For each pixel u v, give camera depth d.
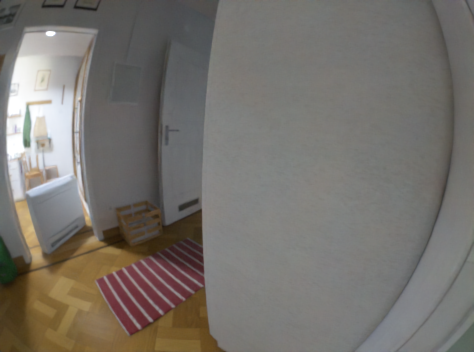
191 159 2.143
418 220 0.235
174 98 1.701
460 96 0.138
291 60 0.323
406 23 0.172
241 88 0.400
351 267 0.319
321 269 0.358
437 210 0.211
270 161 0.390
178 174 1.985
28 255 0.703
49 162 2.194
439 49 0.148
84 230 1.471
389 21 0.191
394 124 0.243
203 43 1.976
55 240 1.051
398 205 0.257
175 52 1.530
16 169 1.348
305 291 0.387
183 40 1.726
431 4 0.111
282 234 0.401
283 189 0.384
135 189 1.717
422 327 0.124
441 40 0.137
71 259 1.014
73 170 2.687
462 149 0.149
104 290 0.872
